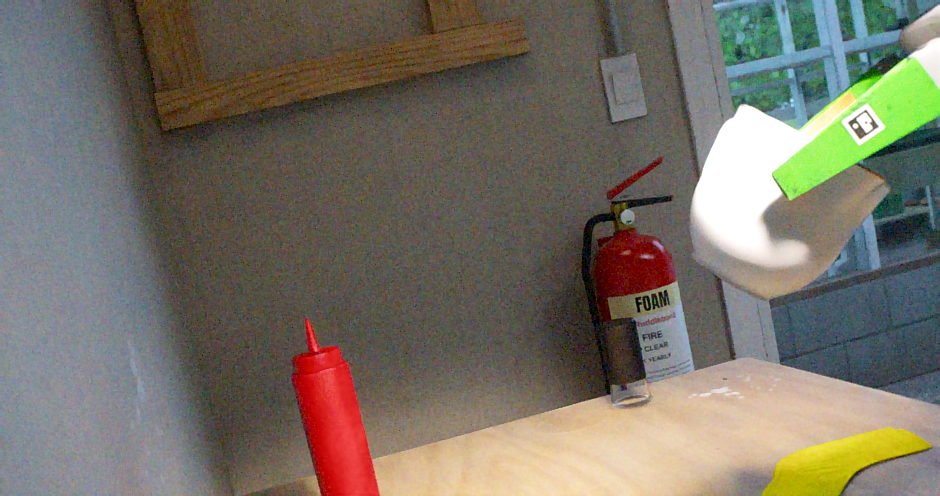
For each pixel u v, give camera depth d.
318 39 1.755
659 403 1.175
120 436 0.812
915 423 0.900
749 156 0.478
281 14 1.740
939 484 0.753
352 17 1.762
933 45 0.410
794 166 0.451
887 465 0.817
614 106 1.852
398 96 1.789
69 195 0.853
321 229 1.785
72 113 0.983
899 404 0.963
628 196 1.733
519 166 1.840
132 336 1.024
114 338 0.906
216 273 1.759
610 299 1.749
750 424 1.014
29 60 0.813
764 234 0.475
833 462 0.840
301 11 1.745
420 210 1.814
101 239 0.975
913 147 3.899
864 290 3.702
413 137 1.800
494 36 1.772
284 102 1.717
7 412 0.506
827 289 3.674
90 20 1.349
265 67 1.743
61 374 0.653
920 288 3.744
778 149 0.467
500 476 1.038
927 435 0.862
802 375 1.149
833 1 3.597
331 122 1.772
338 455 0.917
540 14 1.821
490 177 1.832
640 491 0.897
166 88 1.680
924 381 3.691
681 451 0.981
